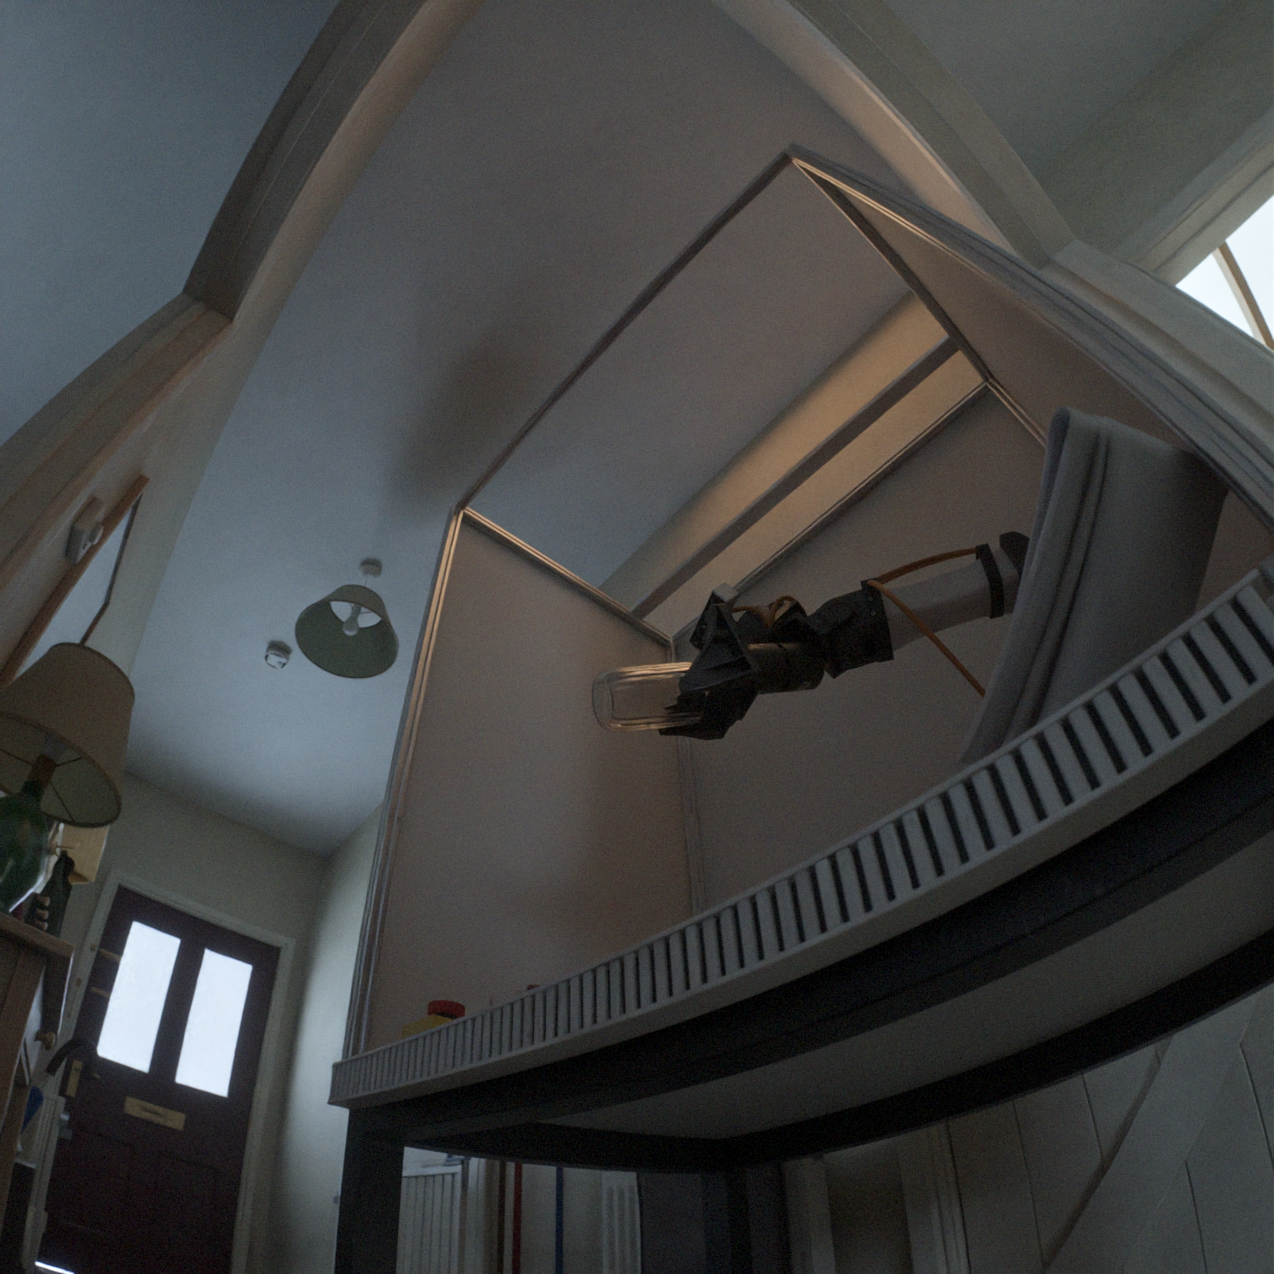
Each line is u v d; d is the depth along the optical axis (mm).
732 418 2247
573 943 1020
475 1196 1644
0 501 774
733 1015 375
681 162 1686
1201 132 1119
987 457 1173
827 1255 851
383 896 842
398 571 2658
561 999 433
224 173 1620
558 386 1244
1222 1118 584
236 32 1335
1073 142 1519
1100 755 245
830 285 1926
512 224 1806
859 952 335
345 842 3958
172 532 2285
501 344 2063
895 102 1063
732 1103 689
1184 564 309
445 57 1463
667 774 1414
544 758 1209
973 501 1160
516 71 1502
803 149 895
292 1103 2969
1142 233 1208
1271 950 482
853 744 1150
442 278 1909
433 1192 1684
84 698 891
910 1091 730
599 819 1213
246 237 1226
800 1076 611
